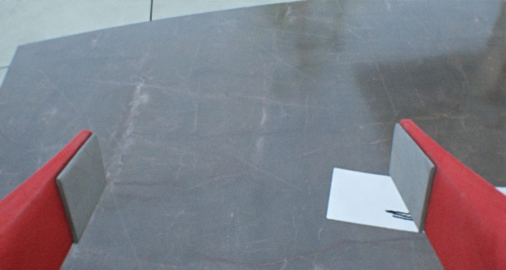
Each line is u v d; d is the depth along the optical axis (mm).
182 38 701
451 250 73
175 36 707
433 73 612
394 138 104
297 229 453
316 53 655
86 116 588
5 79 662
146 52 681
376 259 423
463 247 69
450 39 669
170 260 434
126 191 497
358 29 694
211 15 744
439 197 79
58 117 590
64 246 82
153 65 657
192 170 514
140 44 698
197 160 524
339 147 526
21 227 66
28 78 659
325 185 489
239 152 529
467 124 540
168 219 469
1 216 65
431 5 741
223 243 446
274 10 744
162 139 551
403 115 557
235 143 540
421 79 604
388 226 447
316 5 750
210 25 723
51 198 78
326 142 533
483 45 656
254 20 726
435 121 547
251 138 544
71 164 87
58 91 630
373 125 548
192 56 666
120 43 704
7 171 525
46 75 660
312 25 707
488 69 614
